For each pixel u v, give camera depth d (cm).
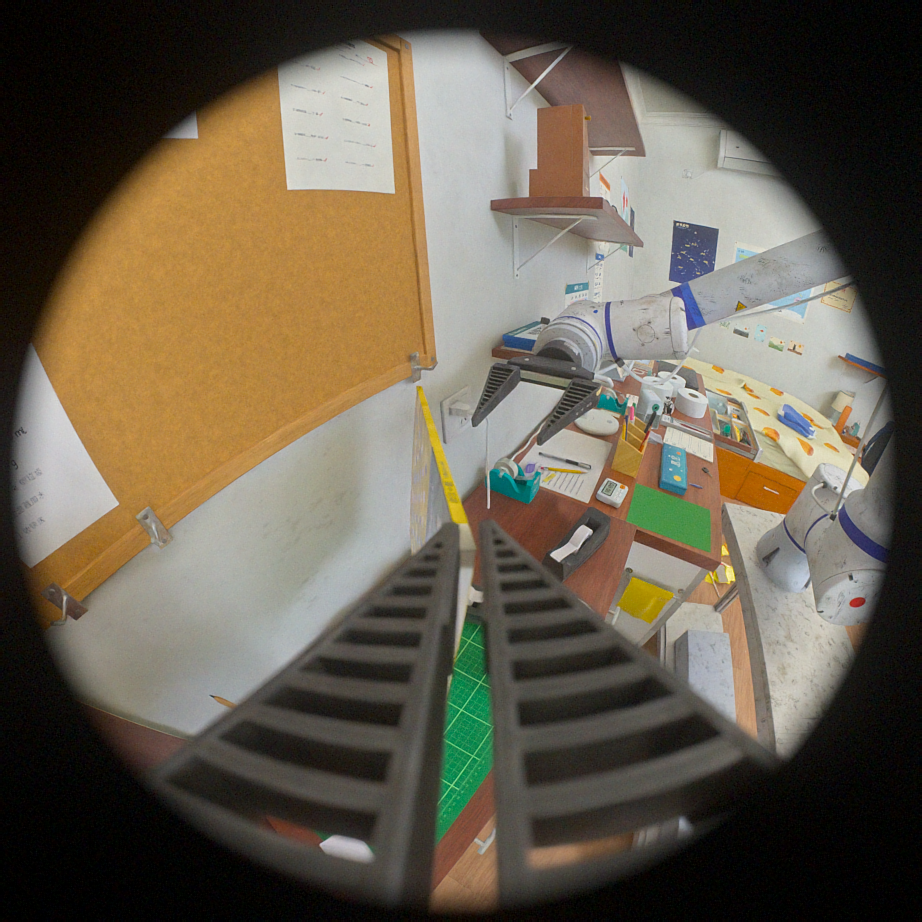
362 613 5.8
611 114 43.8
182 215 13.9
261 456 29.0
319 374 32.3
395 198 29.5
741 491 155.1
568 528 61.4
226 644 31.2
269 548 34.7
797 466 123.2
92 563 15.3
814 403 160.9
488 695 37.3
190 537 25.3
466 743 31.8
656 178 154.3
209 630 28.7
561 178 38.1
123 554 17.8
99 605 16.7
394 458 49.7
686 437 89.5
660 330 36.2
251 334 24.1
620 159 108.0
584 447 88.2
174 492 22.0
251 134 14.1
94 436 14.5
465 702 36.7
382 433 45.7
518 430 88.9
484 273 51.7
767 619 43.4
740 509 70.1
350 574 49.3
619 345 41.8
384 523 52.8
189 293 17.6
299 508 37.2
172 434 20.6
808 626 38.3
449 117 29.0
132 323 14.6
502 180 44.7
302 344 29.1
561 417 32.0
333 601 47.6
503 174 44.1
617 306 40.2
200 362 20.9
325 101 16.5
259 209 18.8
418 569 7.6
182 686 25.5
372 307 34.6
